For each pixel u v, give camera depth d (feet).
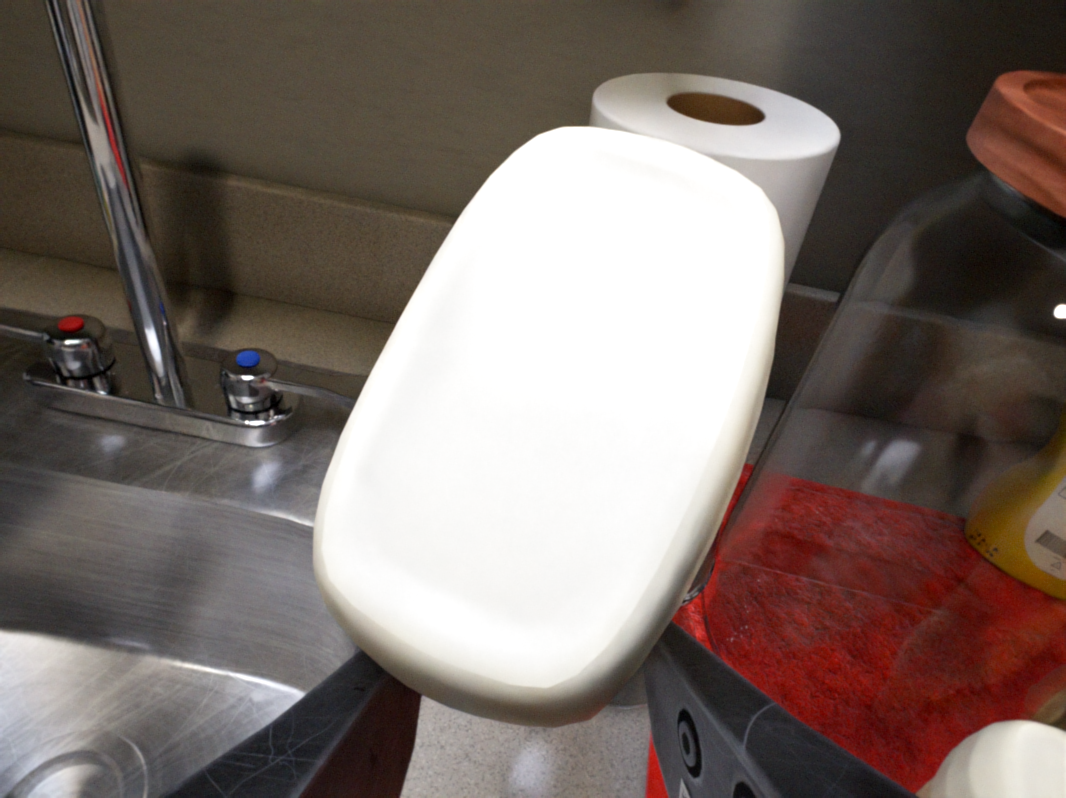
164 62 1.411
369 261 1.592
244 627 1.410
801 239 0.938
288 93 1.420
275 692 1.453
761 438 1.577
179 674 1.452
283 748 0.255
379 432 0.240
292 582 1.309
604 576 0.218
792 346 1.596
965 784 0.574
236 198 1.532
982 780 0.560
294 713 0.279
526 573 0.221
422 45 1.330
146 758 1.329
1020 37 1.200
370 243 1.562
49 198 1.590
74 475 1.210
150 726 1.372
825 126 0.902
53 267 1.670
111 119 0.990
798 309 1.533
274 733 0.265
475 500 0.230
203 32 1.364
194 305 1.639
